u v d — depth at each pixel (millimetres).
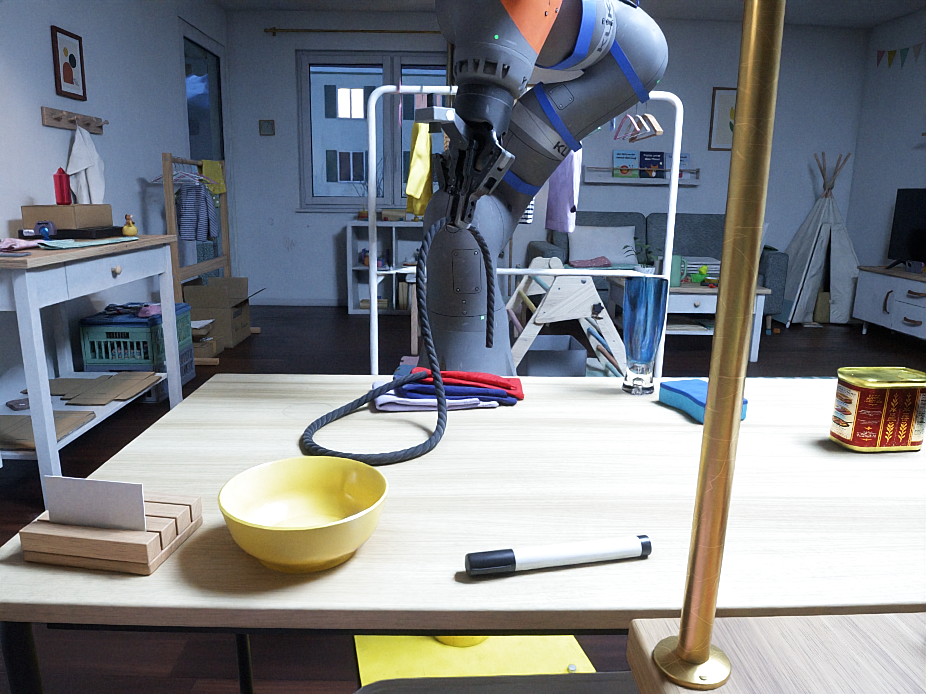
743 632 352
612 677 1039
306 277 5812
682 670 316
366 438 739
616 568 486
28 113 2762
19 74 2690
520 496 602
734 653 335
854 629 353
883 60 5237
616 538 500
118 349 3118
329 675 1371
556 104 1149
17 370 2726
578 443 734
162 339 3146
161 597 441
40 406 1961
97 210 2739
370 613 437
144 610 434
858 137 5590
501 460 684
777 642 344
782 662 328
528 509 578
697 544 308
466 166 823
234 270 5657
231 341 4242
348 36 5359
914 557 500
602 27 950
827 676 318
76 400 2540
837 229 5257
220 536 522
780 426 795
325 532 447
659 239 5444
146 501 524
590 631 497
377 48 5385
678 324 4217
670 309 4014
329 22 5331
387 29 5352
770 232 5791
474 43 795
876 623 358
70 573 465
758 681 315
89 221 2677
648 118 1982
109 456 2482
